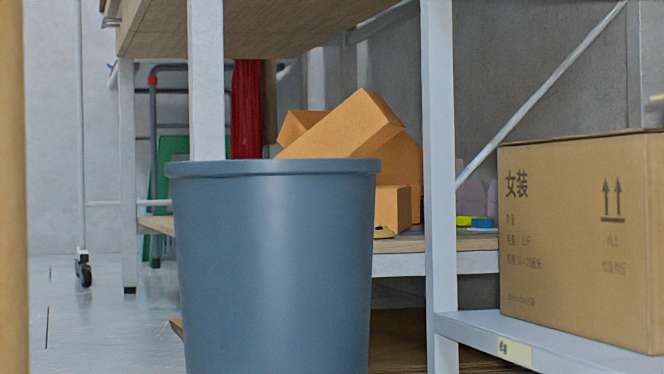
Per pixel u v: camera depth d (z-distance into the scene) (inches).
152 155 162.54
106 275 151.52
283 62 164.61
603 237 44.44
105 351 80.48
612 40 74.82
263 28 101.65
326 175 49.06
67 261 182.93
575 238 46.81
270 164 48.17
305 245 48.82
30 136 202.99
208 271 49.52
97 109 205.45
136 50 116.08
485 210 97.40
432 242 56.74
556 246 48.58
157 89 202.74
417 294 116.21
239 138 146.59
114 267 166.71
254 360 48.93
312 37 108.46
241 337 49.00
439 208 56.82
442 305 56.83
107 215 205.71
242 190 48.57
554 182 48.61
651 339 41.17
